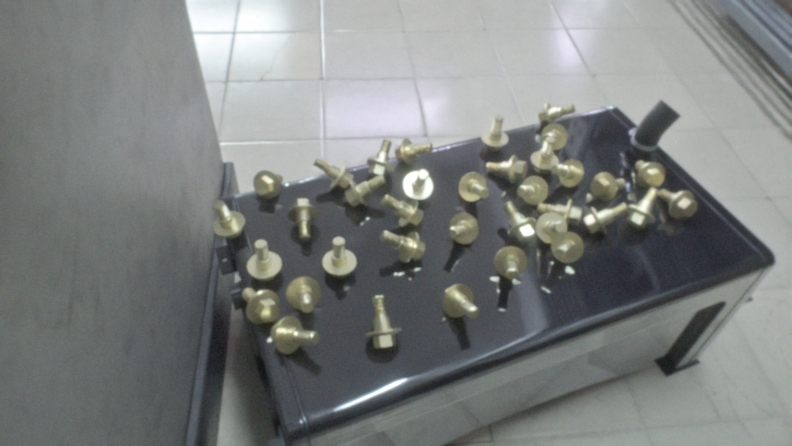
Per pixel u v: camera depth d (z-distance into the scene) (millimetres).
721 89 1291
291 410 501
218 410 723
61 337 354
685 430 749
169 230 590
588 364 678
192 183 693
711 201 704
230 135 1105
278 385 516
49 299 341
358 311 573
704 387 792
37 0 343
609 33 1437
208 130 794
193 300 673
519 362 561
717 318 710
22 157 319
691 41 1429
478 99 1222
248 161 1058
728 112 1232
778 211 1034
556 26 1448
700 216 686
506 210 648
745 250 652
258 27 1379
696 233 667
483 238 646
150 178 537
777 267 944
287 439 491
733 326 862
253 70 1256
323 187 690
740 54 1397
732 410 771
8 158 305
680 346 772
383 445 606
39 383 326
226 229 619
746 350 835
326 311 572
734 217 687
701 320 728
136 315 484
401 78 1262
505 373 567
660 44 1412
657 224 674
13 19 316
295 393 511
